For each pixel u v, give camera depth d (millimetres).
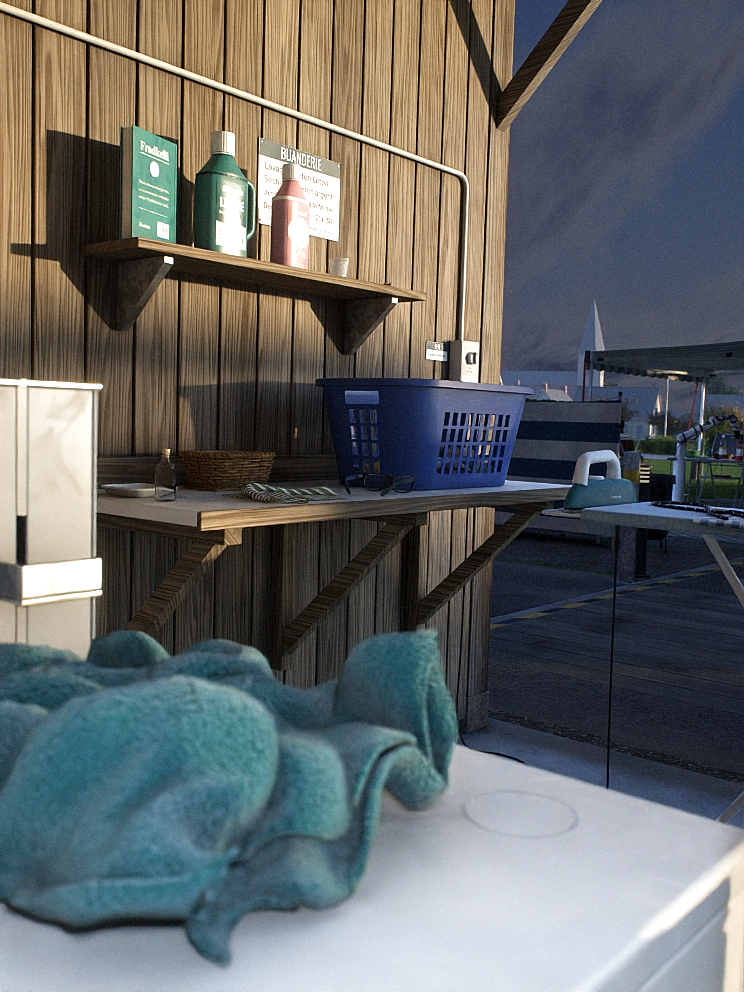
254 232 2440
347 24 2639
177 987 339
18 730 427
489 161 3193
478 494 2342
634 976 377
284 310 2539
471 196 3130
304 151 2551
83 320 2090
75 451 697
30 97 1961
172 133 2230
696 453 12137
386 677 494
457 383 2357
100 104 2083
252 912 392
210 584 2415
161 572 2297
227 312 2393
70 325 2067
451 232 3063
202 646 591
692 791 2866
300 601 2664
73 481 698
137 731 389
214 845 387
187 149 2265
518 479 8886
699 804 2768
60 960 353
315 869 393
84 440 702
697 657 4579
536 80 3125
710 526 1995
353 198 2708
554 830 480
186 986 340
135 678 542
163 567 2301
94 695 398
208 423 2373
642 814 503
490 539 2816
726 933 454
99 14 2065
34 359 2011
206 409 2365
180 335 2290
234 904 377
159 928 377
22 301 1980
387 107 2788
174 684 407
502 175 3255
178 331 2291
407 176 2880
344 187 2677
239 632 2501
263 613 2562
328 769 411
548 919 393
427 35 2902
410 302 2935
